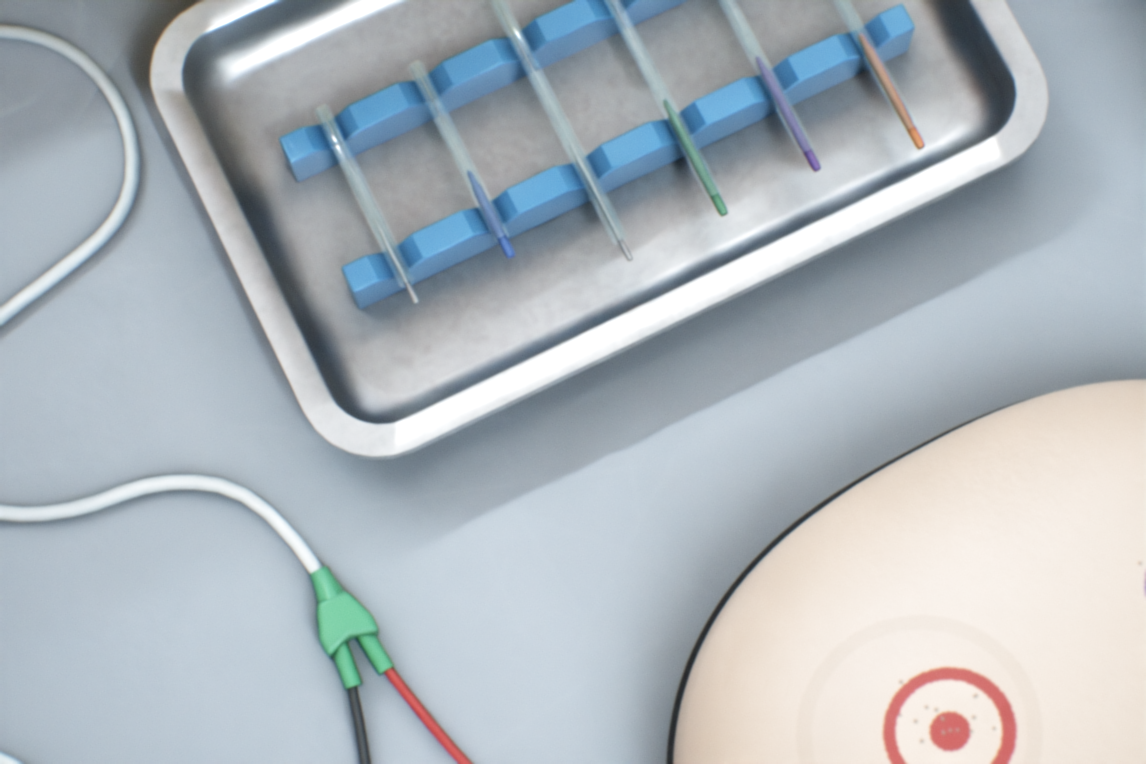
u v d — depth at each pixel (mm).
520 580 582
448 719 575
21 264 597
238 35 598
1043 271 596
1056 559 528
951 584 529
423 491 586
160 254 597
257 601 581
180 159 602
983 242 598
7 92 605
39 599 581
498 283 594
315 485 586
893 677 524
